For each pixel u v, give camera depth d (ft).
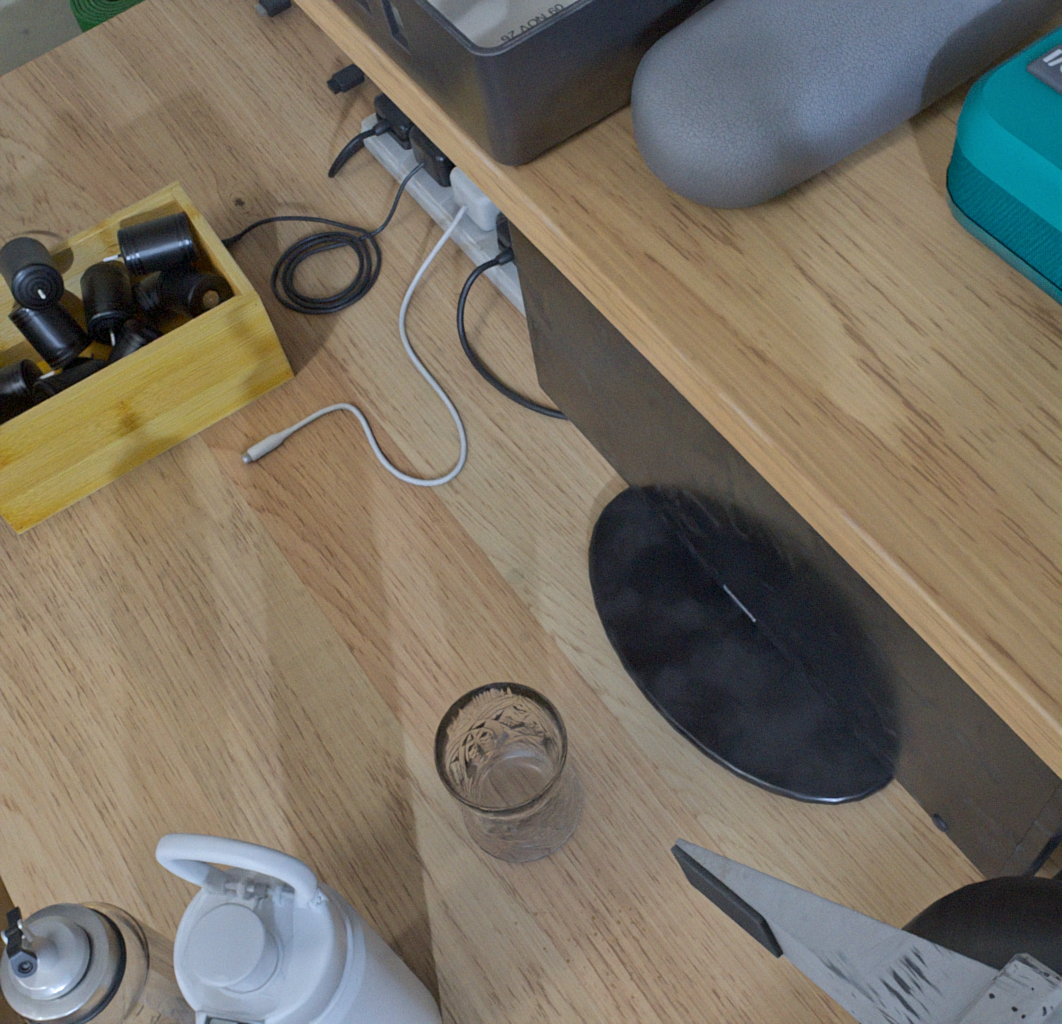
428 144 3.210
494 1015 2.371
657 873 2.467
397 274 3.297
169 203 3.117
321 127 3.600
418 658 2.750
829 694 2.420
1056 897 1.360
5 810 2.681
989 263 1.212
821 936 0.911
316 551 2.911
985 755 1.971
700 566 2.744
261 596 2.869
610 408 2.560
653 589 2.729
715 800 2.525
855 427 1.139
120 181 3.581
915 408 1.141
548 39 1.219
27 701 2.803
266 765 2.666
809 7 1.225
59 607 2.913
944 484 1.100
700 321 1.216
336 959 1.719
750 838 2.480
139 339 2.984
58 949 1.826
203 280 3.005
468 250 3.238
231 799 2.638
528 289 2.577
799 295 1.218
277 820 2.604
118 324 3.053
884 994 0.858
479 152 1.361
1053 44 1.153
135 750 2.716
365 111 3.612
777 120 1.189
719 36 1.221
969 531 1.075
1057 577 1.046
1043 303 1.183
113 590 2.919
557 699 2.668
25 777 2.713
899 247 1.234
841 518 1.101
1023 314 1.179
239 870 1.759
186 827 2.618
